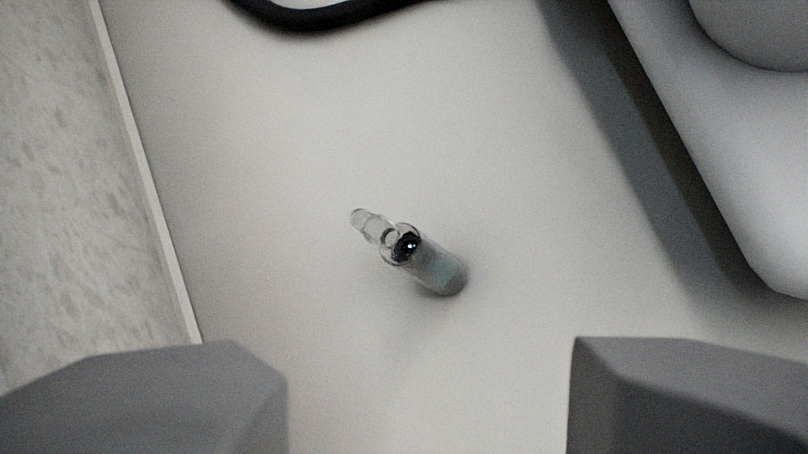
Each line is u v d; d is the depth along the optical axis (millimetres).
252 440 80
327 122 308
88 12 349
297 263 300
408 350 281
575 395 118
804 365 100
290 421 290
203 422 78
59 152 295
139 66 340
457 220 284
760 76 227
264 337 299
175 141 327
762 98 226
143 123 334
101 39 344
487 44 293
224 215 314
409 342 282
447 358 276
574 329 265
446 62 297
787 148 221
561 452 259
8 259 253
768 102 225
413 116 297
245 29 327
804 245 217
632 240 265
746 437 80
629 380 93
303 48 317
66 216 283
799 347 244
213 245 313
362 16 307
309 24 312
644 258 263
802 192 218
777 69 225
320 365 290
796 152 220
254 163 314
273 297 301
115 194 310
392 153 297
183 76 332
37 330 250
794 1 199
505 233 278
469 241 282
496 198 282
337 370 288
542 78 285
